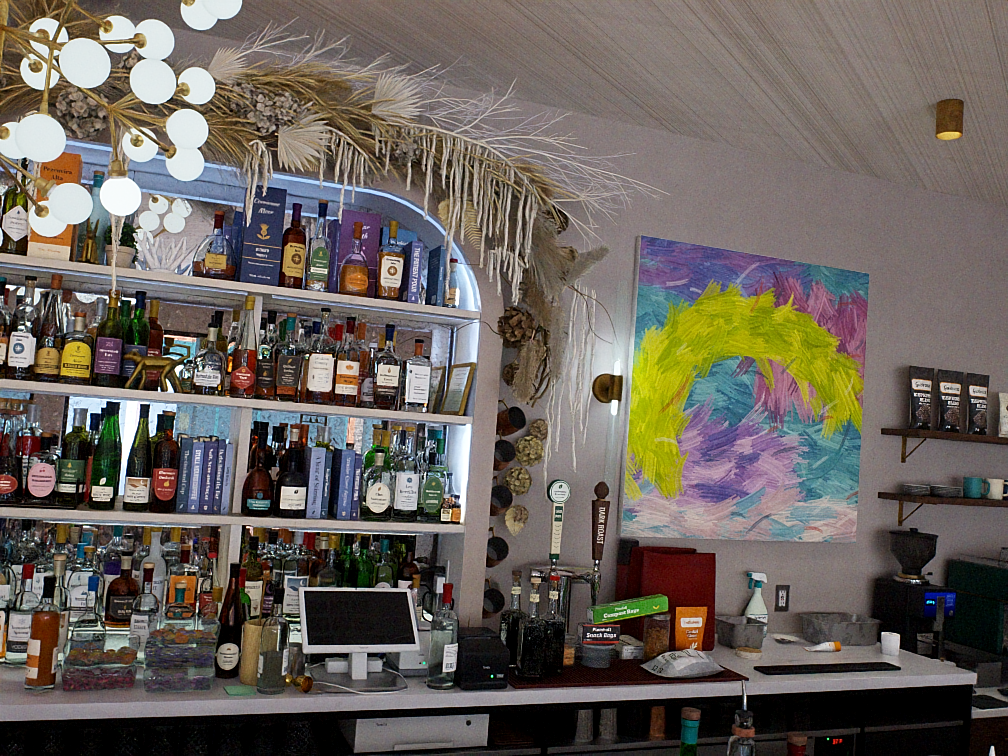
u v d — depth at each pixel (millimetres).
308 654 2960
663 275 3775
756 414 3918
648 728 3056
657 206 3826
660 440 3745
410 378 3133
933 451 4327
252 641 2643
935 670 3462
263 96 2813
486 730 2810
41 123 1705
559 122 3676
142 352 2891
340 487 3056
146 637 2747
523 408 3581
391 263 3124
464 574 3159
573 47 3083
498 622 3516
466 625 3156
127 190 2090
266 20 3045
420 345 3164
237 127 2750
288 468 3014
